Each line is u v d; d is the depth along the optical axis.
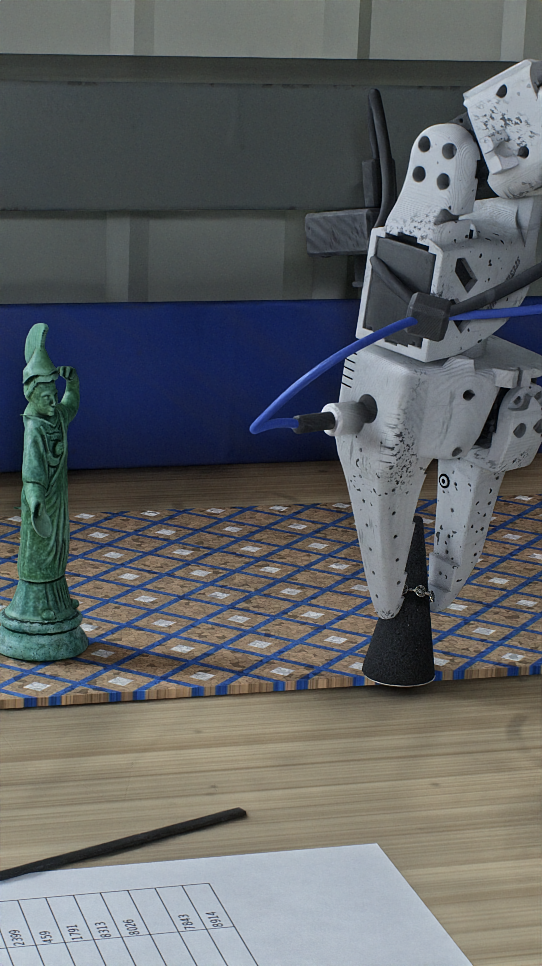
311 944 0.611
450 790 0.719
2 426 1.062
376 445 0.759
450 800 0.711
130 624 0.853
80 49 1.219
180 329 1.074
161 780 0.718
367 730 0.766
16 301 1.245
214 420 1.091
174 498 1.038
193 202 1.085
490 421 0.773
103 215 1.246
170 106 1.070
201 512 1.004
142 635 0.841
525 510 1.028
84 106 1.059
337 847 0.673
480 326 0.757
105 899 0.633
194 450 1.092
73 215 1.241
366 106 1.097
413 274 0.737
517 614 0.882
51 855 0.660
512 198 0.728
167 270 1.264
